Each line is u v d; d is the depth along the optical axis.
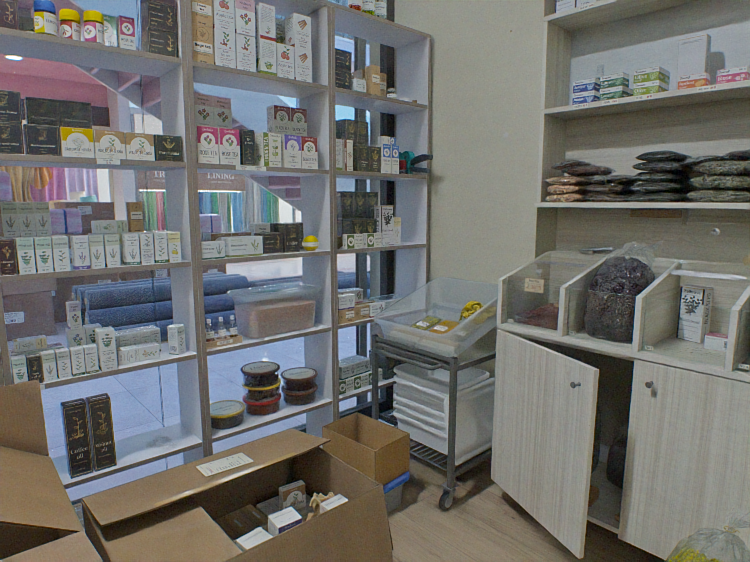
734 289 1.596
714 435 1.374
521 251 2.105
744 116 1.592
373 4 2.090
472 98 2.211
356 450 1.906
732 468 1.347
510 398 1.837
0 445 1.326
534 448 1.713
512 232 2.129
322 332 2.082
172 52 1.571
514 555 1.697
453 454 1.919
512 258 2.142
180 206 1.702
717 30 1.628
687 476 1.438
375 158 2.197
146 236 1.578
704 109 1.676
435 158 2.409
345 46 8.994
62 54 1.452
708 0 1.637
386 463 1.891
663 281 1.601
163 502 1.284
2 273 1.331
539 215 2.050
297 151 1.916
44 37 1.327
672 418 1.456
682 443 1.440
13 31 1.279
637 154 1.857
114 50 1.447
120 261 1.595
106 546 1.177
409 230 2.522
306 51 1.899
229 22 1.685
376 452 1.841
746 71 1.441
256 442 1.697
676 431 1.450
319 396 2.205
